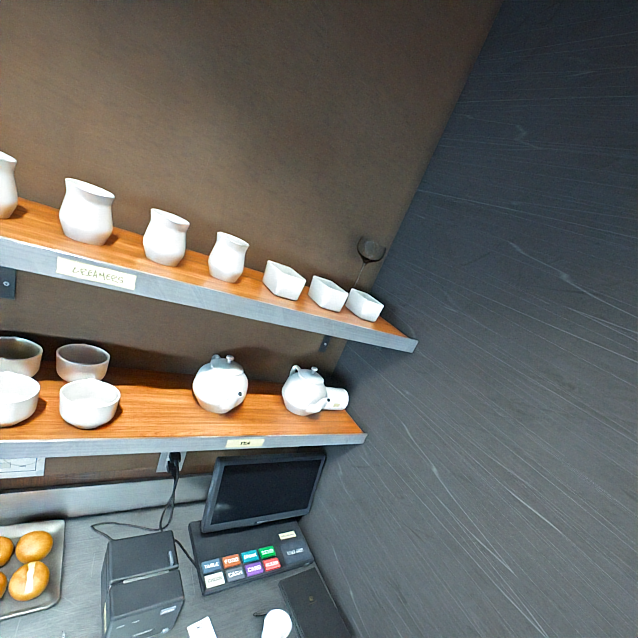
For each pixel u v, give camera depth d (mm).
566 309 649
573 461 618
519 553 674
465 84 874
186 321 844
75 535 933
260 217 800
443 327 859
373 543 976
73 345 719
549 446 650
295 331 1024
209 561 985
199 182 704
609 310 597
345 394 1069
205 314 859
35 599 783
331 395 1031
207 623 885
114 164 624
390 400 975
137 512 1060
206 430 761
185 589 932
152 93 600
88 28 526
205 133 666
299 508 1164
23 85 525
